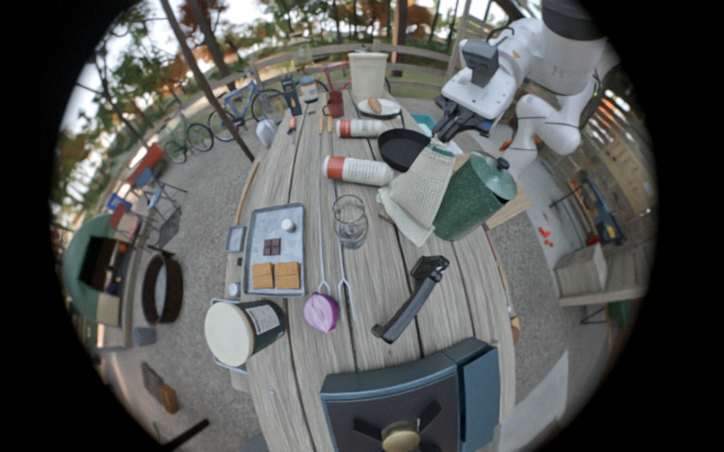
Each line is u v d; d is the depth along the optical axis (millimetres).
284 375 175
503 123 2341
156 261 755
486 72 93
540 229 944
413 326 234
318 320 213
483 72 97
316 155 489
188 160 1980
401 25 2203
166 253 840
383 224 354
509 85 95
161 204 1400
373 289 280
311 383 171
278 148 530
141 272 747
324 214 372
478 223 219
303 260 301
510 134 2110
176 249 1006
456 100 153
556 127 146
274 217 368
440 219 298
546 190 1283
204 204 1321
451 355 160
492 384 80
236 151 1811
